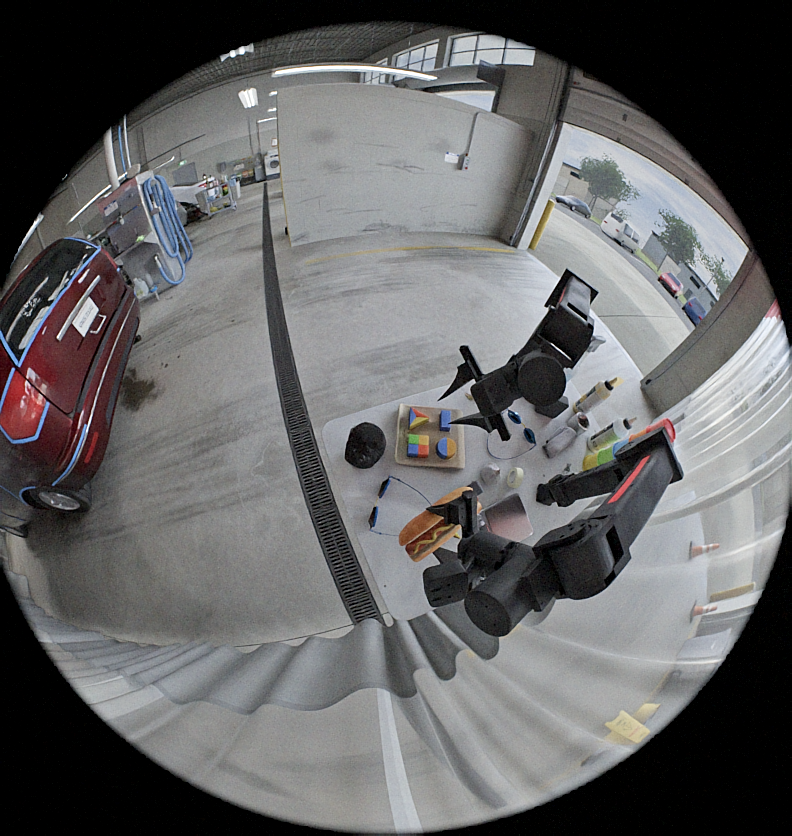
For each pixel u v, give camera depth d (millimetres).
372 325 1860
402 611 475
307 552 1152
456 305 2077
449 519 302
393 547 541
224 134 2963
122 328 1069
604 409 1741
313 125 1100
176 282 2077
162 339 1720
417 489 606
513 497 595
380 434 570
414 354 1758
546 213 2500
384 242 2592
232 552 1095
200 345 1692
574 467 662
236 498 1228
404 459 629
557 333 267
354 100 891
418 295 2090
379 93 836
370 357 1714
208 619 888
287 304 1933
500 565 248
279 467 1333
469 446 667
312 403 1524
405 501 591
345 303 1965
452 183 2203
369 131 1337
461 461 626
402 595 492
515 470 599
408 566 524
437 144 1610
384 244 2562
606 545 152
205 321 1823
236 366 1613
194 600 921
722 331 653
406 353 1756
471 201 2520
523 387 272
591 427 737
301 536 1185
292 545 1159
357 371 1653
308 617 998
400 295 2067
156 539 1028
